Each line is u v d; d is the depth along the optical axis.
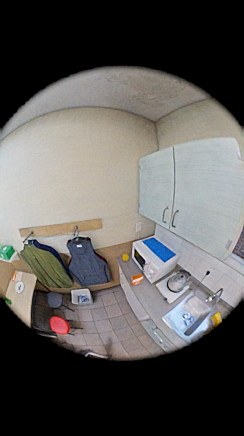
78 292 0.925
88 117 0.423
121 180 0.761
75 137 0.475
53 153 0.447
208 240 0.264
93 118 0.447
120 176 0.747
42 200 0.525
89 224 0.742
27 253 0.402
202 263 0.452
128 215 0.894
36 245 0.501
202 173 0.260
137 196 0.872
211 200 0.245
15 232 0.405
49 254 0.515
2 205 0.248
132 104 0.379
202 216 0.302
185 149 0.299
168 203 0.521
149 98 0.250
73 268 0.697
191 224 0.369
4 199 0.259
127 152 0.697
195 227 0.345
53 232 0.618
